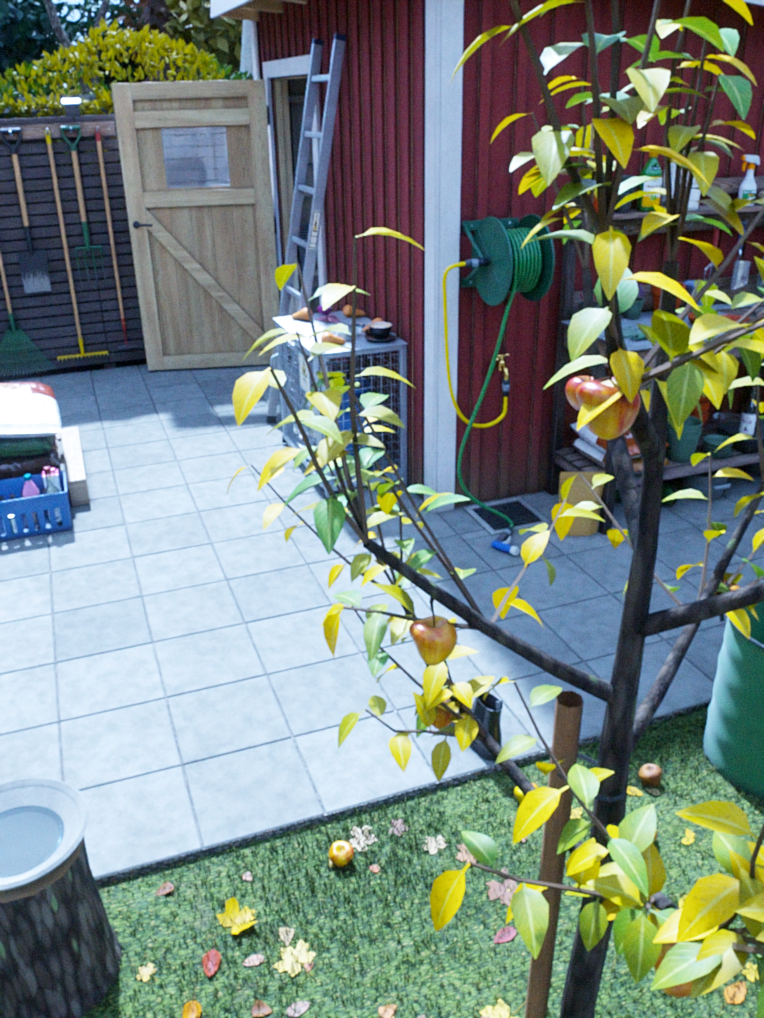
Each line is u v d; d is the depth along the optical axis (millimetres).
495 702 2604
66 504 3984
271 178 5944
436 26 3241
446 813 2462
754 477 4467
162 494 4390
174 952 2063
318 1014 1904
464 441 3723
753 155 3878
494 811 2456
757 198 4000
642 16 3557
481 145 3520
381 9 3764
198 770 2592
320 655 3118
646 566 1176
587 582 3546
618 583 3534
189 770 2592
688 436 3961
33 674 3034
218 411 5518
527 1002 1683
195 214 5910
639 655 1248
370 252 4404
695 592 3460
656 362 1076
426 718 1511
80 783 2546
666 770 2599
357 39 4081
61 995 1871
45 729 2766
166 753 2661
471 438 4081
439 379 3866
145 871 2282
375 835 2372
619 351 874
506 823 2402
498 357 3885
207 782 2546
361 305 4677
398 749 1436
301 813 2431
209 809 2448
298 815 2424
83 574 3668
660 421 1098
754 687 2380
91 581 3614
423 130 3570
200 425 5291
